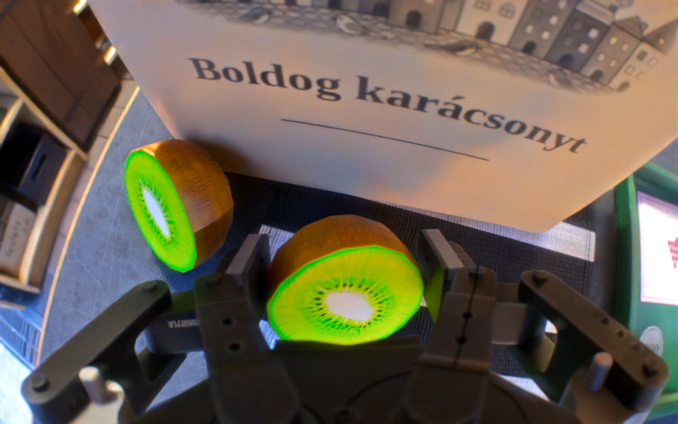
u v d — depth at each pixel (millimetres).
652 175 166
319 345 76
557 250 166
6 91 730
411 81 94
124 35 91
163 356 95
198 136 151
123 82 1322
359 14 76
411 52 84
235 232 174
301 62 96
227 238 173
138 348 154
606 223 174
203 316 74
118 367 70
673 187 166
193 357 154
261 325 156
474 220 172
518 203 147
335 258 113
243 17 82
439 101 99
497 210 158
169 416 52
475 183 140
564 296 81
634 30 51
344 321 131
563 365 71
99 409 56
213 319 73
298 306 122
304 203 175
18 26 643
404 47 83
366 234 118
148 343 94
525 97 87
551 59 71
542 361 85
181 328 95
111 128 1246
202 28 88
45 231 1039
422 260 136
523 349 92
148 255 170
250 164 168
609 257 167
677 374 133
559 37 64
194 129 145
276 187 178
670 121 68
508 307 92
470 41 75
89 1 76
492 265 164
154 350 94
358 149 136
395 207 174
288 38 88
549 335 152
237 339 66
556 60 71
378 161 141
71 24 868
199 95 121
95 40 1199
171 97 123
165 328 93
